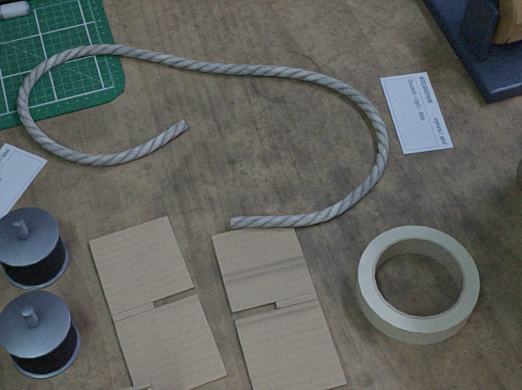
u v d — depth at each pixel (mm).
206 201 795
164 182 809
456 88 868
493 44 878
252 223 766
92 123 851
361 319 724
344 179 807
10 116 854
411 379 693
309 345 708
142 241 768
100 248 764
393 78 876
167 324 721
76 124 851
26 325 677
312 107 858
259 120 849
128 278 747
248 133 840
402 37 910
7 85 878
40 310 684
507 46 876
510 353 704
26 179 812
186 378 693
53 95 869
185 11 939
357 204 790
